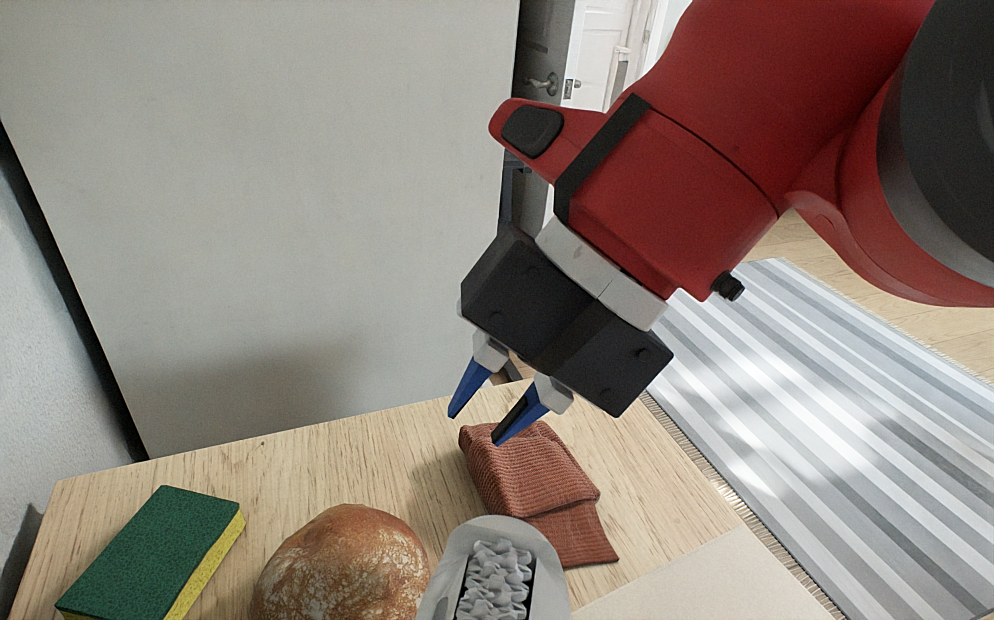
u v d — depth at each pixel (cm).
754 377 194.4
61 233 43.7
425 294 60.8
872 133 16.3
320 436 42.7
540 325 23.6
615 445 44.3
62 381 45.1
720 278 21.9
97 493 37.0
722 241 20.7
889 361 209.2
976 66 11.3
